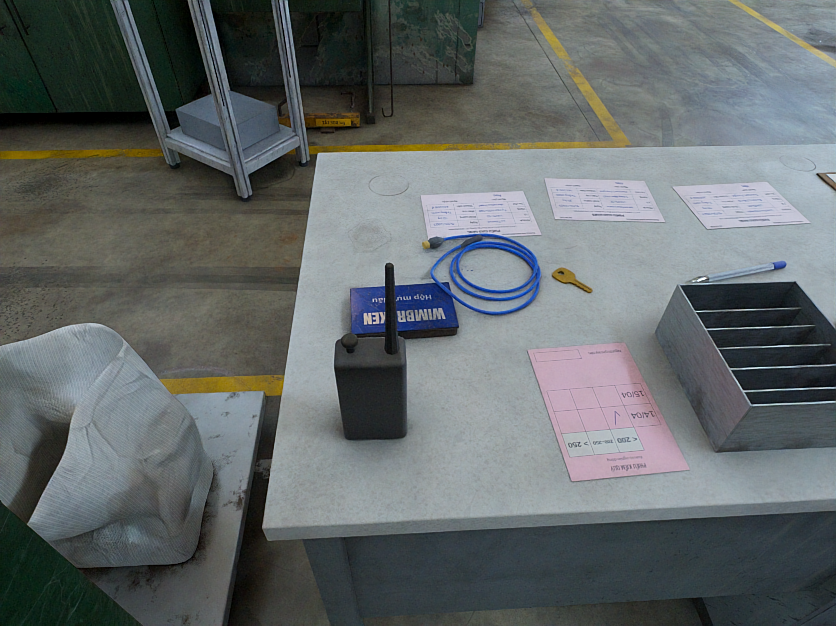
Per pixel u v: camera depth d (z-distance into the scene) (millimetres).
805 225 724
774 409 432
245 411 1264
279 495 442
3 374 918
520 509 436
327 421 494
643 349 562
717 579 701
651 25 3664
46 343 933
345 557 552
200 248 1873
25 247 1864
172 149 2197
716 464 468
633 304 610
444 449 475
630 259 667
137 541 951
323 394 515
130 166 2258
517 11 3845
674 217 733
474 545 576
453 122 2587
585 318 593
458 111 2674
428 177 799
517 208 742
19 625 279
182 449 981
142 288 1723
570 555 612
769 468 466
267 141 2117
